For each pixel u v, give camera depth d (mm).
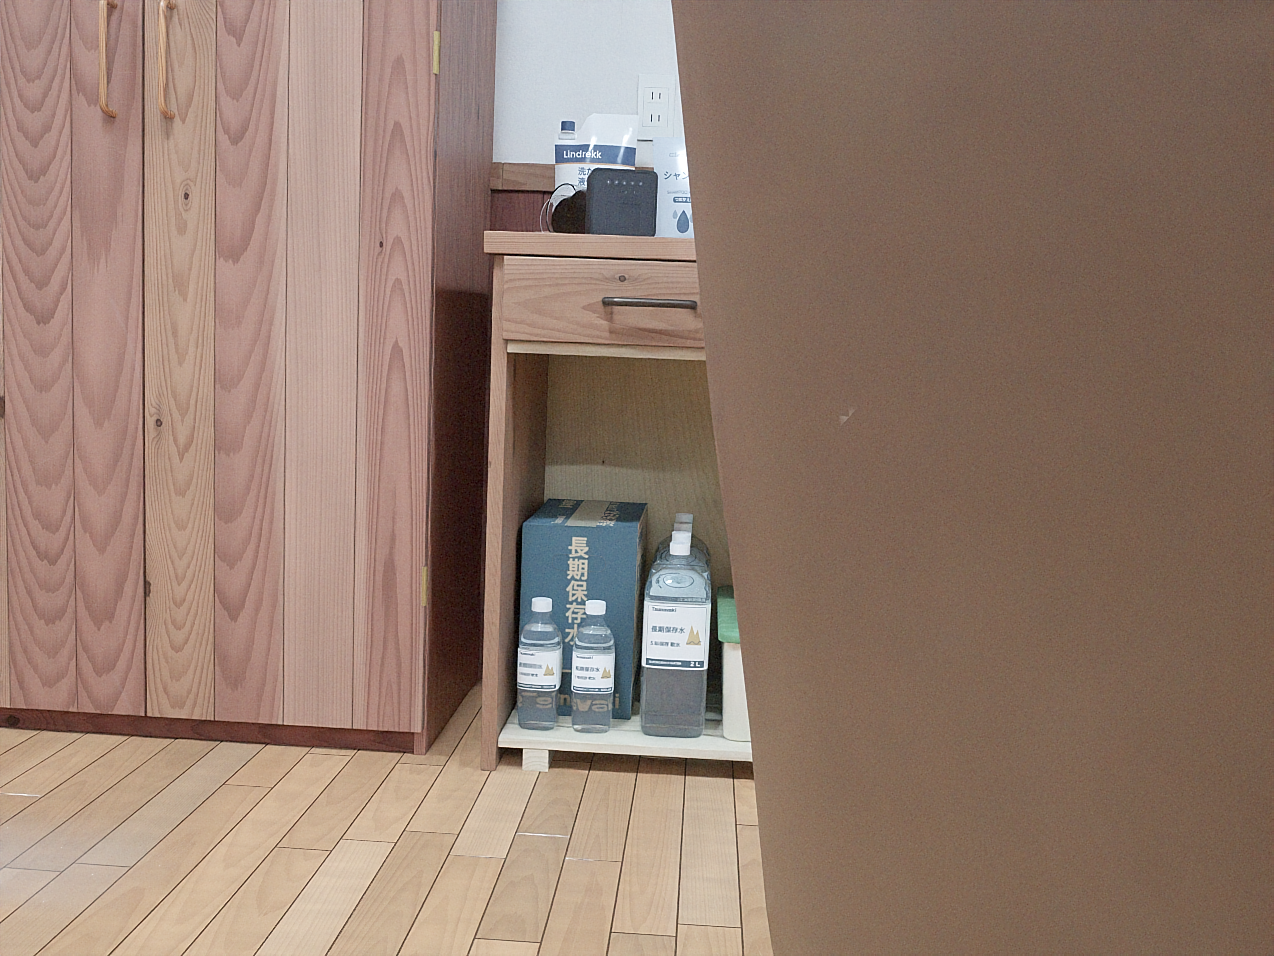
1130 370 161
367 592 1918
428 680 1966
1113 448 166
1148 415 158
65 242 1883
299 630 1931
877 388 232
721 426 340
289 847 1596
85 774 1820
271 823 1671
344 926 1393
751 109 271
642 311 1795
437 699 2042
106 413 1910
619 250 1788
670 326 1795
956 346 202
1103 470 169
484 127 2216
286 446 1899
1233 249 140
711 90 298
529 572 2006
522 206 2312
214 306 1882
